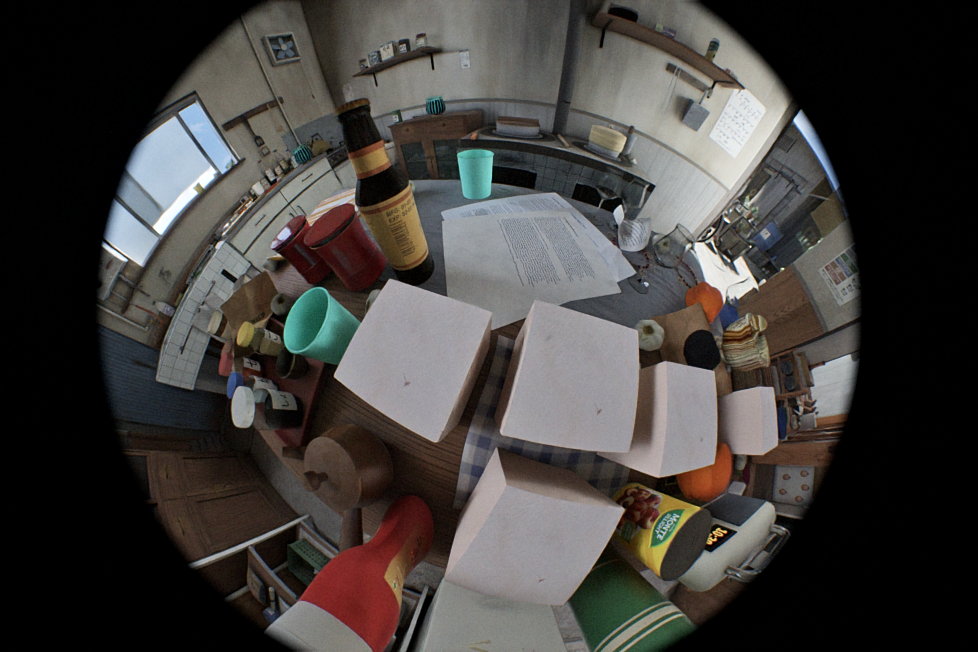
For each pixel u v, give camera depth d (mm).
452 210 343
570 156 744
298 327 150
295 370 172
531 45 412
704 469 69
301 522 347
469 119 897
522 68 595
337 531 421
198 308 315
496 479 101
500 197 363
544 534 60
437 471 156
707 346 152
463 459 161
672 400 89
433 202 364
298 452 109
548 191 1005
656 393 104
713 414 73
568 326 123
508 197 362
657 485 111
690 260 287
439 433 97
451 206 351
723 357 151
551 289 248
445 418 101
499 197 363
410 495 128
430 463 160
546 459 157
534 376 109
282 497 441
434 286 258
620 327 120
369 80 697
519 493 76
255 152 487
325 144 878
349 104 60
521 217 323
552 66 523
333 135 1094
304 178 807
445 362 117
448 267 271
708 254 1329
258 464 506
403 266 216
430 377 112
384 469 124
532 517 67
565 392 103
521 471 110
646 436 96
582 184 869
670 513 51
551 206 347
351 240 192
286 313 244
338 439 116
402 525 86
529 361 114
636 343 113
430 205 359
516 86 742
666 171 816
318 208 442
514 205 346
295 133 714
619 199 827
